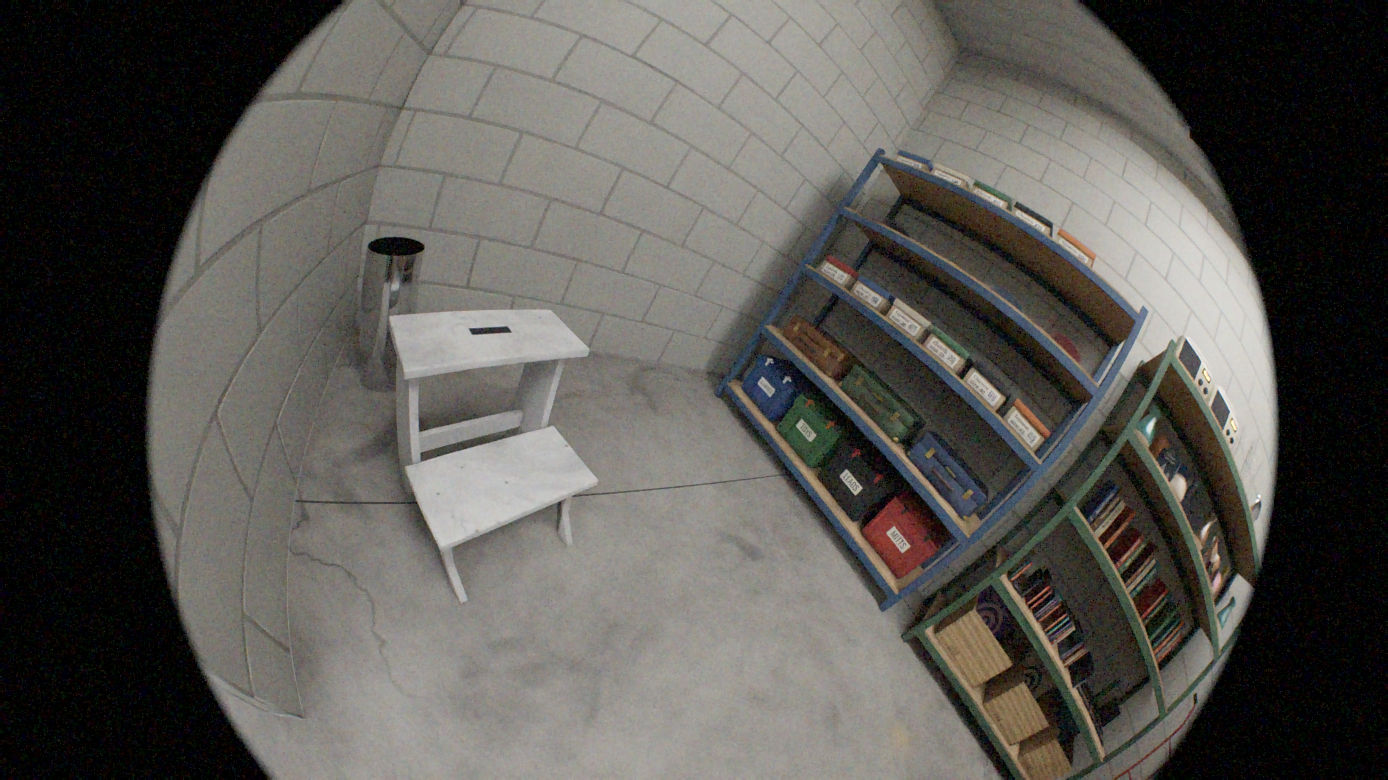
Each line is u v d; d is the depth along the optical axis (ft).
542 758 1.400
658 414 5.339
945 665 3.438
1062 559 3.341
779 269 6.493
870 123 4.566
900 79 3.823
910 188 4.684
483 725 1.371
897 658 3.658
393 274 2.093
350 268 2.272
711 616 3.084
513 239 3.719
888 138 4.963
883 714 2.821
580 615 2.456
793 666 2.992
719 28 2.517
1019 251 3.586
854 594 4.339
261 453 0.885
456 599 1.951
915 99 4.287
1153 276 1.851
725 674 2.630
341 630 1.138
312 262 1.286
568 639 2.241
